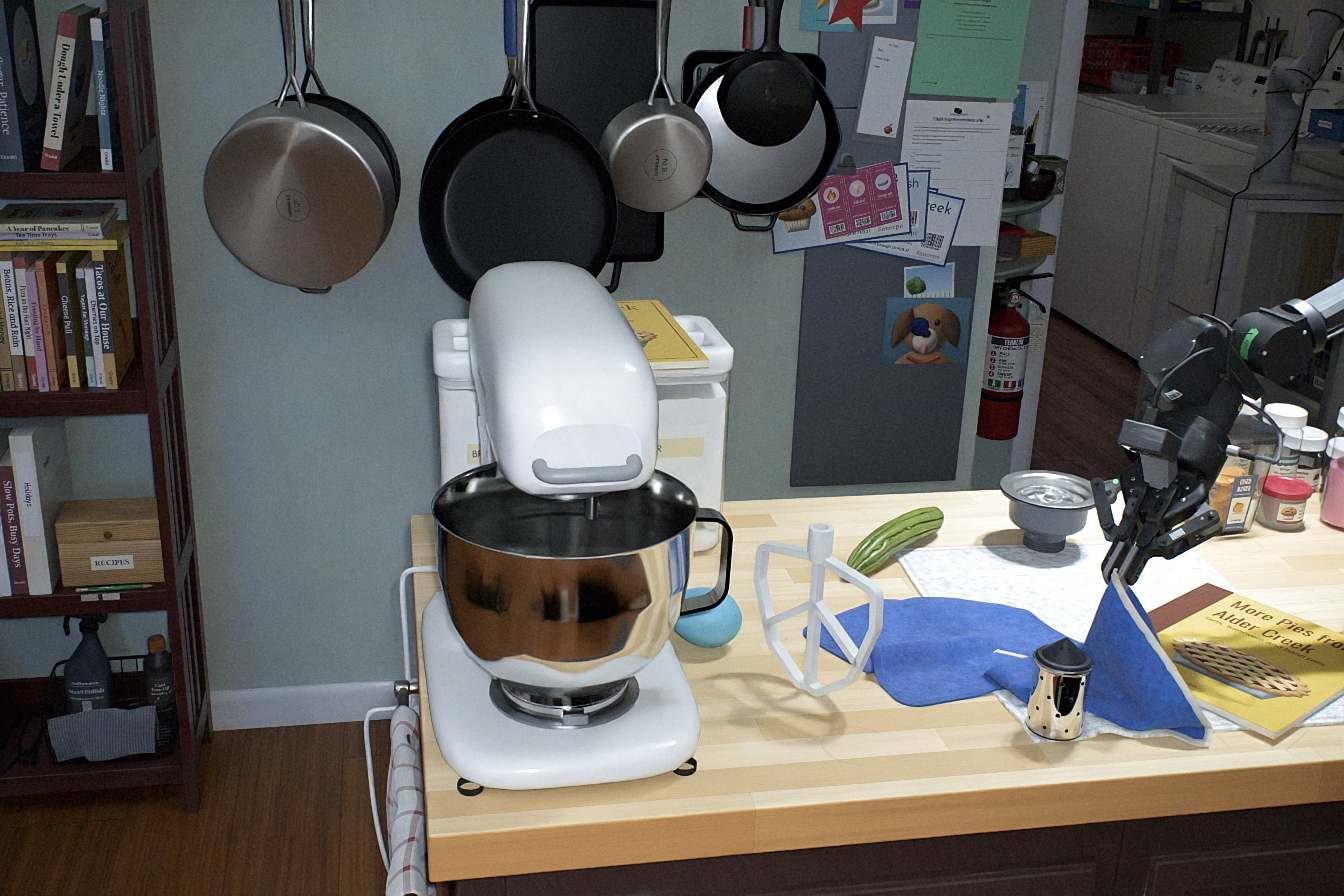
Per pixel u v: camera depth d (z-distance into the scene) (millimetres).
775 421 2984
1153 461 1343
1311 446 1866
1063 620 1524
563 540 1352
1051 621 1521
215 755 2895
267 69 2565
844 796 1217
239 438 2788
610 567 1140
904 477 3072
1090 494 1667
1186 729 1323
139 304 2371
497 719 1243
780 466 3022
